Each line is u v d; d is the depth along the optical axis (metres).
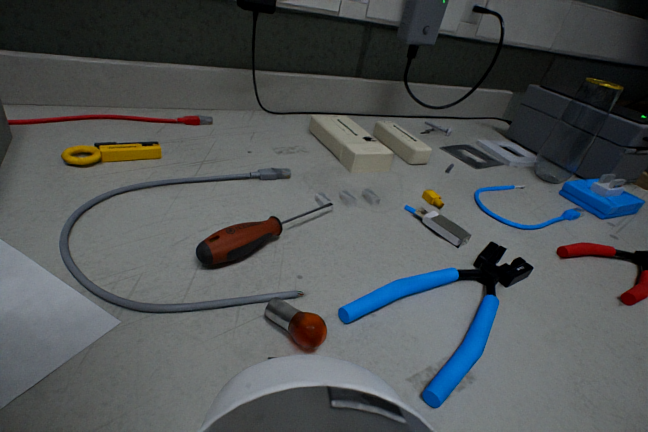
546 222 0.445
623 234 0.468
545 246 0.408
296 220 0.362
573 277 0.367
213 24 0.518
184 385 0.207
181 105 0.543
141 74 0.497
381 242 0.357
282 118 0.590
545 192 0.537
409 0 0.542
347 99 0.655
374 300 0.273
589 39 0.775
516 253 0.385
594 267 0.390
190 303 0.248
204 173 0.404
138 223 0.315
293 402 0.079
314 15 0.571
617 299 0.350
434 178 0.505
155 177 0.380
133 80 0.497
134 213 0.325
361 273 0.314
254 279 0.286
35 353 0.205
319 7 0.510
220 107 0.569
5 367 0.196
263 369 0.127
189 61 0.533
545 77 0.871
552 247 0.409
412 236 0.376
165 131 0.474
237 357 0.228
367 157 0.466
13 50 0.445
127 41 0.487
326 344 0.248
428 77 0.726
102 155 0.380
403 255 0.346
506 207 0.471
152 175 0.382
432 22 0.554
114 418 0.186
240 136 0.503
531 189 0.536
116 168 0.380
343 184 0.442
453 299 0.308
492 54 0.760
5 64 0.433
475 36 0.650
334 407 0.077
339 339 0.253
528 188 0.537
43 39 0.451
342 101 0.653
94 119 0.465
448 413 0.222
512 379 0.251
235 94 0.567
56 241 0.280
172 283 0.267
